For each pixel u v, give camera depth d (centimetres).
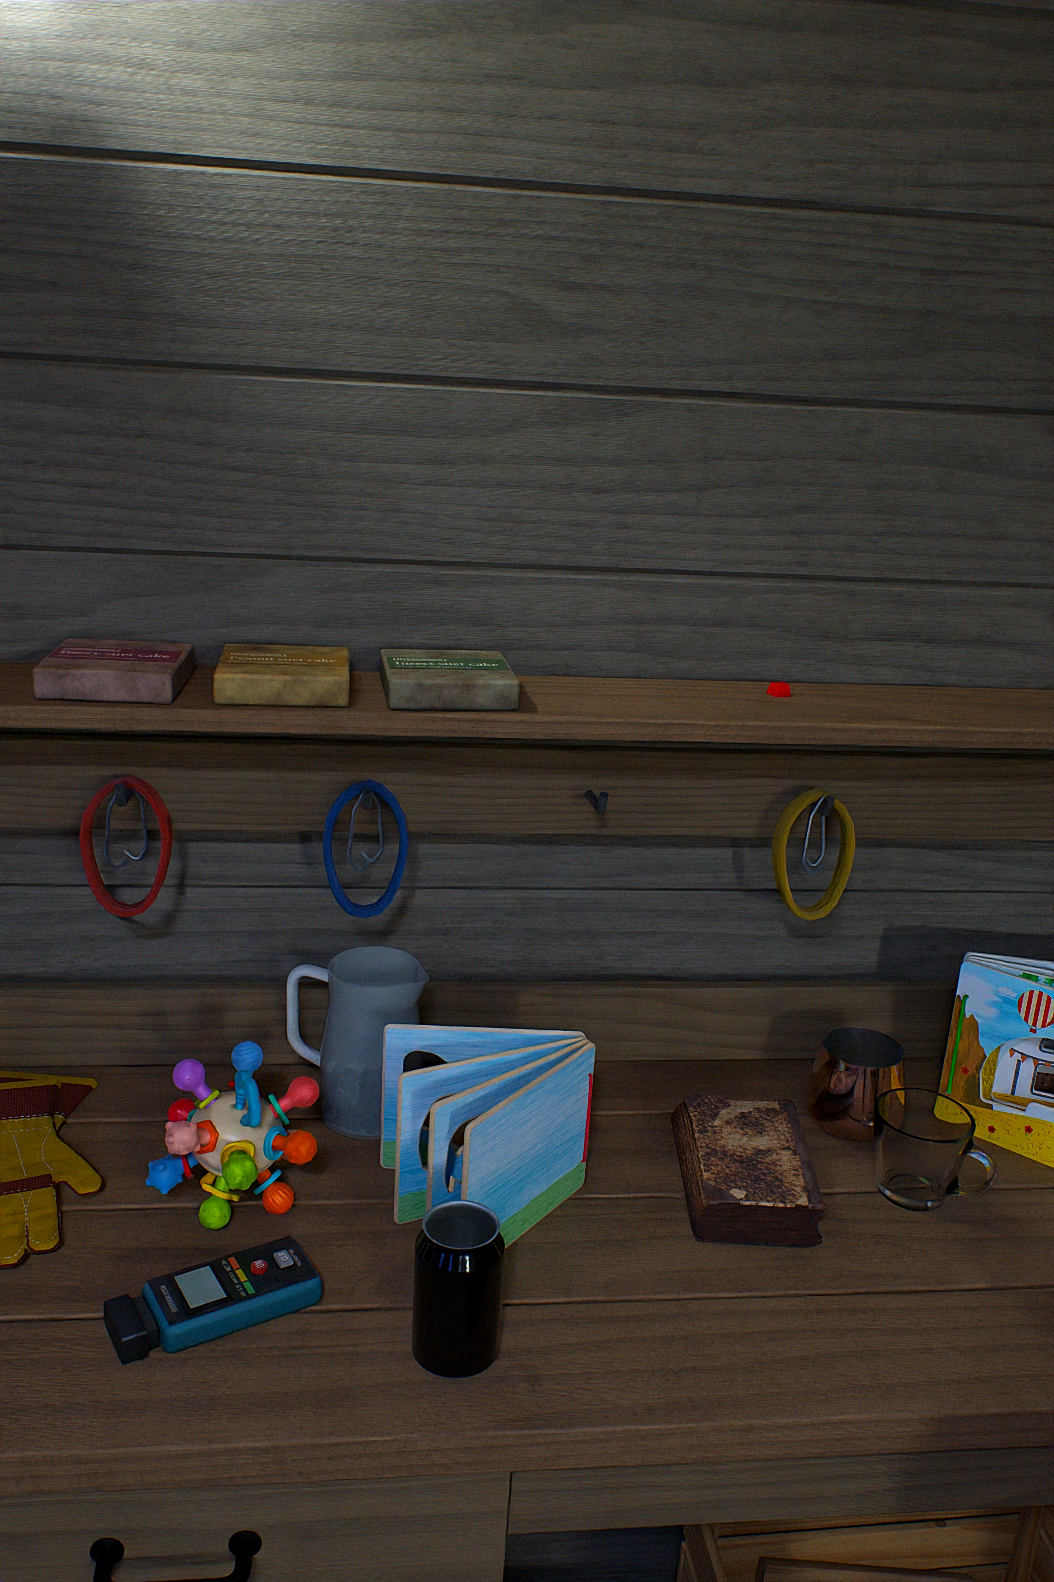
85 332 119.5
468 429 126.0
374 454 125.8
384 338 122.5
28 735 126.6
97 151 115.1
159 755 127.5
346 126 116.5
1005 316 128.3
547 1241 115.6
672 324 125.0
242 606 129.0
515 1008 140.8
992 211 125.0
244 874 137.9
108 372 120.8
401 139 117.3
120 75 113.3
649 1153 128.9
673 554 132.1
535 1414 97.2
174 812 129.5
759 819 136.9
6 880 135.2
